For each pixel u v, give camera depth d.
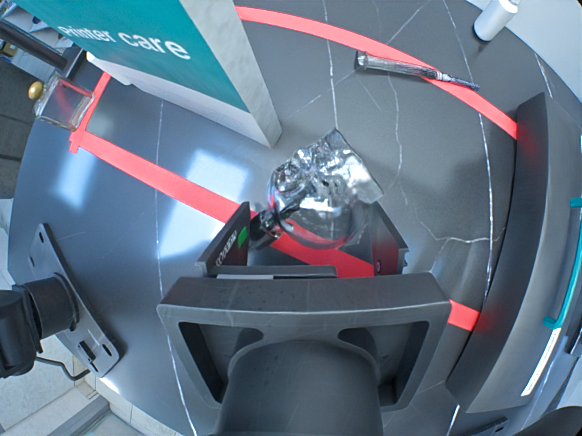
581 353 0.142
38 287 0.166
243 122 0.152
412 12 0.184
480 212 0.181
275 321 0.077
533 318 0.124
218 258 0.117
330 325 0.076
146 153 0.207
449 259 0.183
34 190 0.226
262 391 0.062
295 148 0.195
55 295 0.181
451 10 0.179
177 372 0.204
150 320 0.206
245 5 0.200
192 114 0.203
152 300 0.206
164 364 0.205
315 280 0.090
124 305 0.209
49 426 0.554
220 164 0.200
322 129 0.193
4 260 0.842
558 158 0.122
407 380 0.086
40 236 0.214
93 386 1.080
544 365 0.119
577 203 0.110
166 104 0.205
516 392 0.122
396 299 0.076
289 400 0.058
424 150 0.186
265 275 0.102
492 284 0.173
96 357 0.203
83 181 0.215
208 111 0.170
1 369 0.071
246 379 0.070
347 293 0.082
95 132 0.214
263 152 0.197
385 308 0.072
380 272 0.135
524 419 0.163
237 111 0.132
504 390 0.125
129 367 0.210
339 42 0.191
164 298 0.084
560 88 0.163
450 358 0.181
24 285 0.152
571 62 0.121
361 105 0.190
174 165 0.204
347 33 0.191
